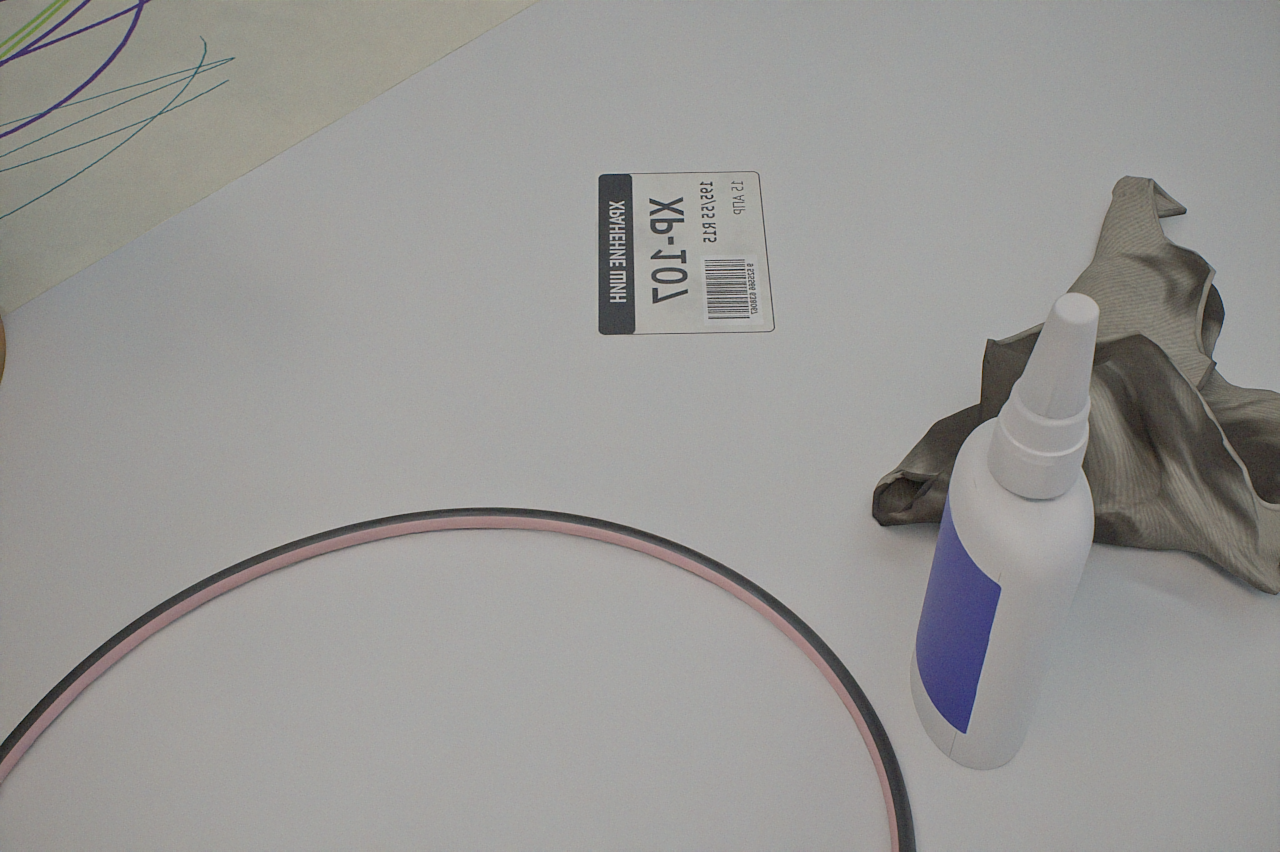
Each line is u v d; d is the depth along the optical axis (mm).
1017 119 496
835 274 451
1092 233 461
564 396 421
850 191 474
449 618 375
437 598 379
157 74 514
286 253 458
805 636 365
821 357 430
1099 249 446
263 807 343
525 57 519
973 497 300
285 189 477
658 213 468
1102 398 370
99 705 360
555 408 418
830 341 434
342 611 376
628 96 505
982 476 301
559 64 517
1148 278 433
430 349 433
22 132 495
